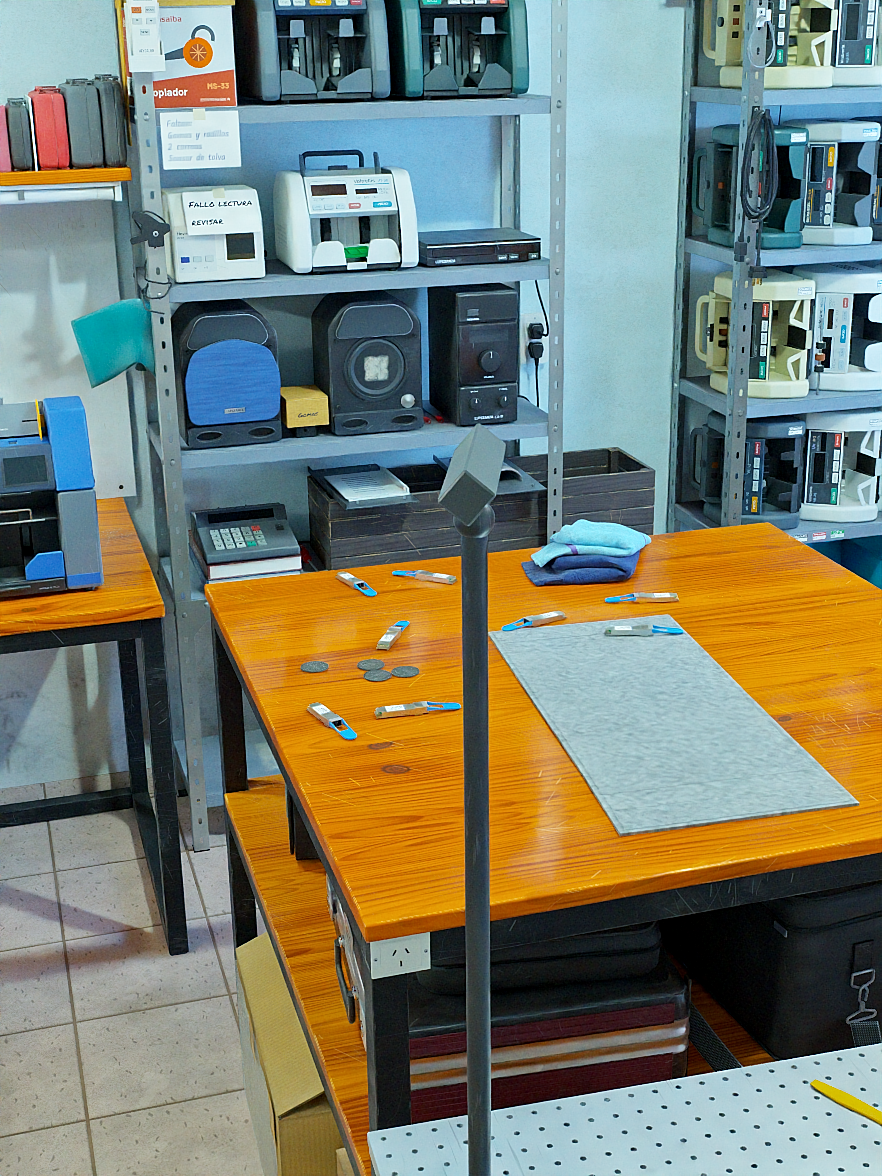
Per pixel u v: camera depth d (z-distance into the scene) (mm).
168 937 3207
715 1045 2024
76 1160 2647
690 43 3650
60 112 3073
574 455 3871
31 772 3806
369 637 2390
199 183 3472
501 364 3472
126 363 3319
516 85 3291
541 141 3665
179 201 3203
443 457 3850
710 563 2692
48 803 3776
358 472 3706
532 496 3629
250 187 3507
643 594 2516
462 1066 1857
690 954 2158
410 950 1655
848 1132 1513
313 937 2281
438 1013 1851
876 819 1824
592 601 2524
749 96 3413
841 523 3873
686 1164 1474
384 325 3389
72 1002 3081
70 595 3006
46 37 3287
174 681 3824
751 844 1773
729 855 1751
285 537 3515
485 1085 1187
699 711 2106
